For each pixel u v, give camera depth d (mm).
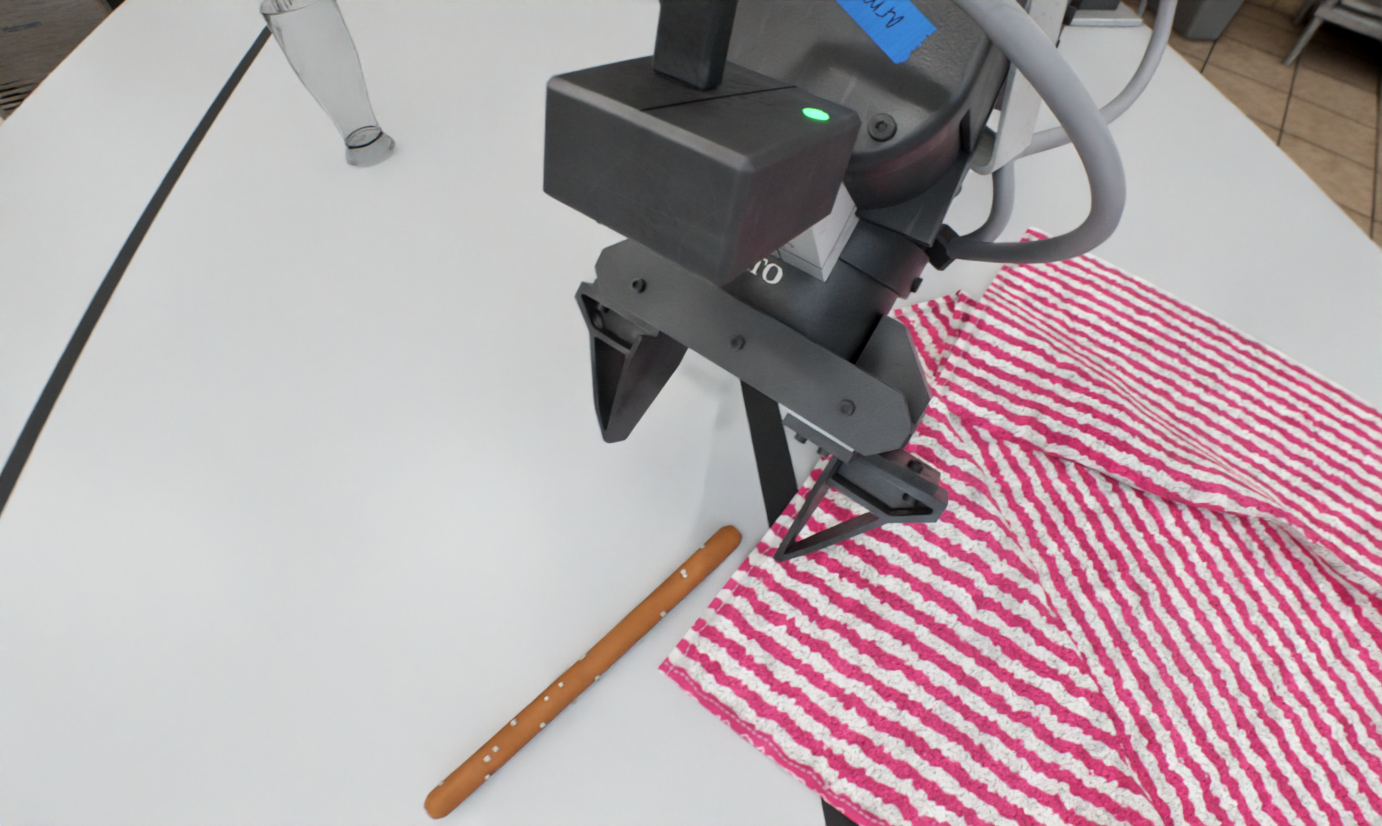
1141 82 210
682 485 316
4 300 416
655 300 196
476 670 268
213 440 338
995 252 178
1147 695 247
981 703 243
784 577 285
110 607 284
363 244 424
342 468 326
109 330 391
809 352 178
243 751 248
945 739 233
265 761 246
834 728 245
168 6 720
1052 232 410
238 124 530
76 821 230
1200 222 416
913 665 249
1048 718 237
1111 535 288
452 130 497
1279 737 233
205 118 541
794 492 312
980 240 195
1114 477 298
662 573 292
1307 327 360
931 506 197
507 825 234
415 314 385
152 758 245
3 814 230
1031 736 235
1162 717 241
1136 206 425
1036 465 311
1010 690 245
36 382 368
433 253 415
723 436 331
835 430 176
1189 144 470
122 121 554
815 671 260
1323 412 321
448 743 251
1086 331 357
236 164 493
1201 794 224
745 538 300
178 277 417
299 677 266
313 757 247
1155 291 374
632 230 104
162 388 361
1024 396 321
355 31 621
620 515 308
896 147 124
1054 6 142
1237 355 345
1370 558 272
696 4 94
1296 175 448
